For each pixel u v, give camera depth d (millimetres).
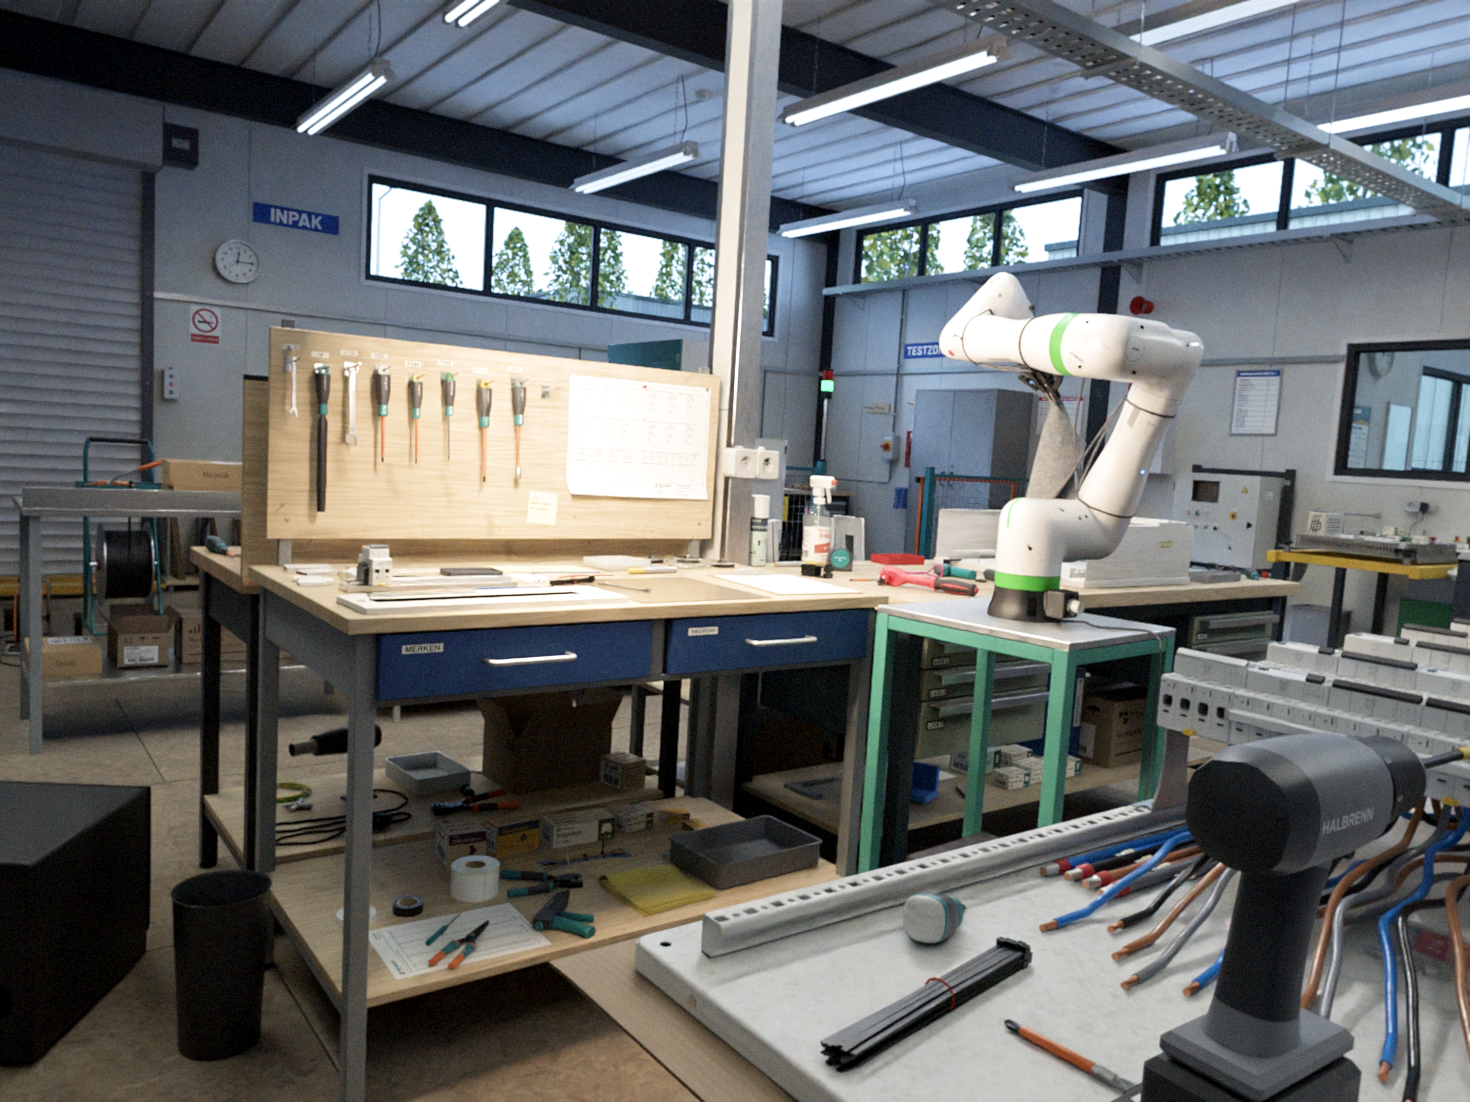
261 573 2177
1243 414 7407
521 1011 2234
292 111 7686
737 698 3036
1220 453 7551
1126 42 4009
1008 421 8690
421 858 2444
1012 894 895
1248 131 4824
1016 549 2229
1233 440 7474
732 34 2904
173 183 7383
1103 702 3509
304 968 2356
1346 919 822
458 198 8604
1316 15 5566
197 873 2813
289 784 2918
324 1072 1982
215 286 7609
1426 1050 685
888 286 9773
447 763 3120
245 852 2425
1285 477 7074
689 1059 664
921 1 5688
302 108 7723
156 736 3989
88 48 6929
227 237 7619
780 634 2259
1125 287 8142
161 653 4038
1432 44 5839
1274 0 4191
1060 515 2236
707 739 3031
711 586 2377
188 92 7289
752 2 2834
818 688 2902
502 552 2669
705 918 757
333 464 2324
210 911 1951
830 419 10846
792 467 7112
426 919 2139
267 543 2340
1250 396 7366
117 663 3960
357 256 8159
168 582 7241
